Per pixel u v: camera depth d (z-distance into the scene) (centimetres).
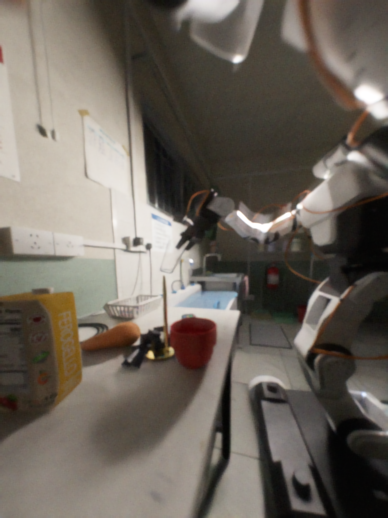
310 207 55.4
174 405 21.7
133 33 81.4
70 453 16.3
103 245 65.4
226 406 62.7
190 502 12.9
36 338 19.5
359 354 139.4
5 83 39.6
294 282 227.8
